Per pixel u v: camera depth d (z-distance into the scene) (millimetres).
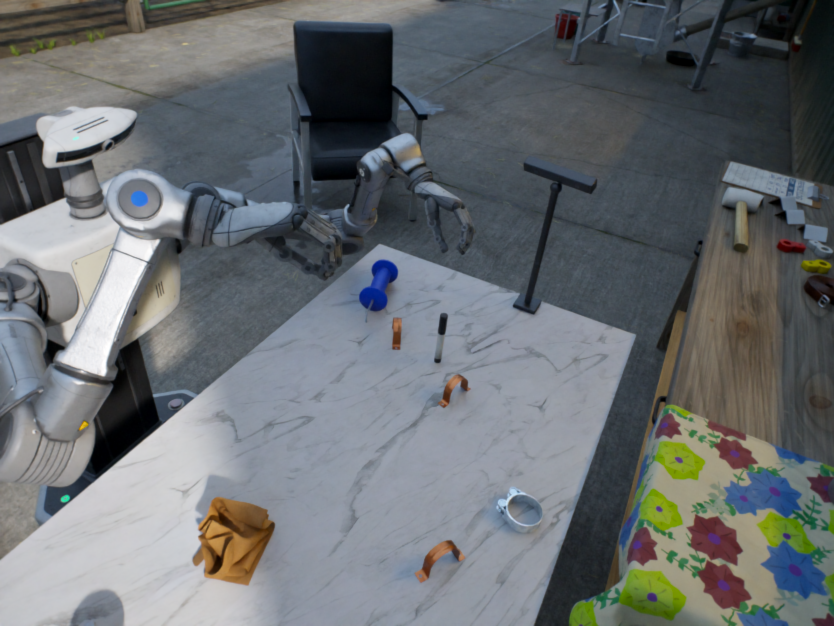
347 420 1183
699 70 6123
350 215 1464
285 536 972
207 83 5010
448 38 7075
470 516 1032
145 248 758
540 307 1550
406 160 1278
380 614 885
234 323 2548
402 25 7412
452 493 1067
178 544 945
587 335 1472
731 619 814
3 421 730
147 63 5299
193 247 2992
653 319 2845
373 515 1017
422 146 4319
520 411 1244
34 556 909
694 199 3997
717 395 1181
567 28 7326
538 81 5944
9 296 956
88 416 744
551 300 2897
